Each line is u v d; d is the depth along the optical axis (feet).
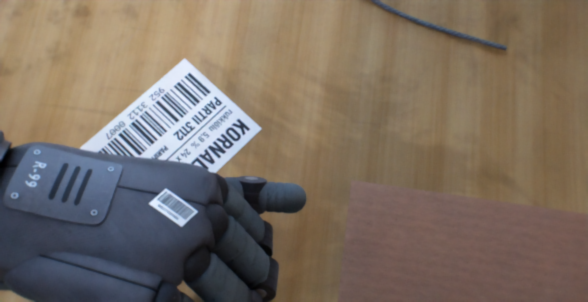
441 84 1.458
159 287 0.888
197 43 1.509
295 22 1.525
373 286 1.287
